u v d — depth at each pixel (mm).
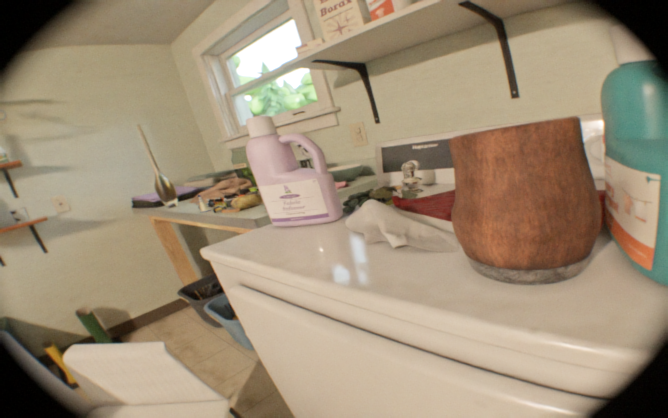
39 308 1465
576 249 244
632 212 239
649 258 221
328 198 601
